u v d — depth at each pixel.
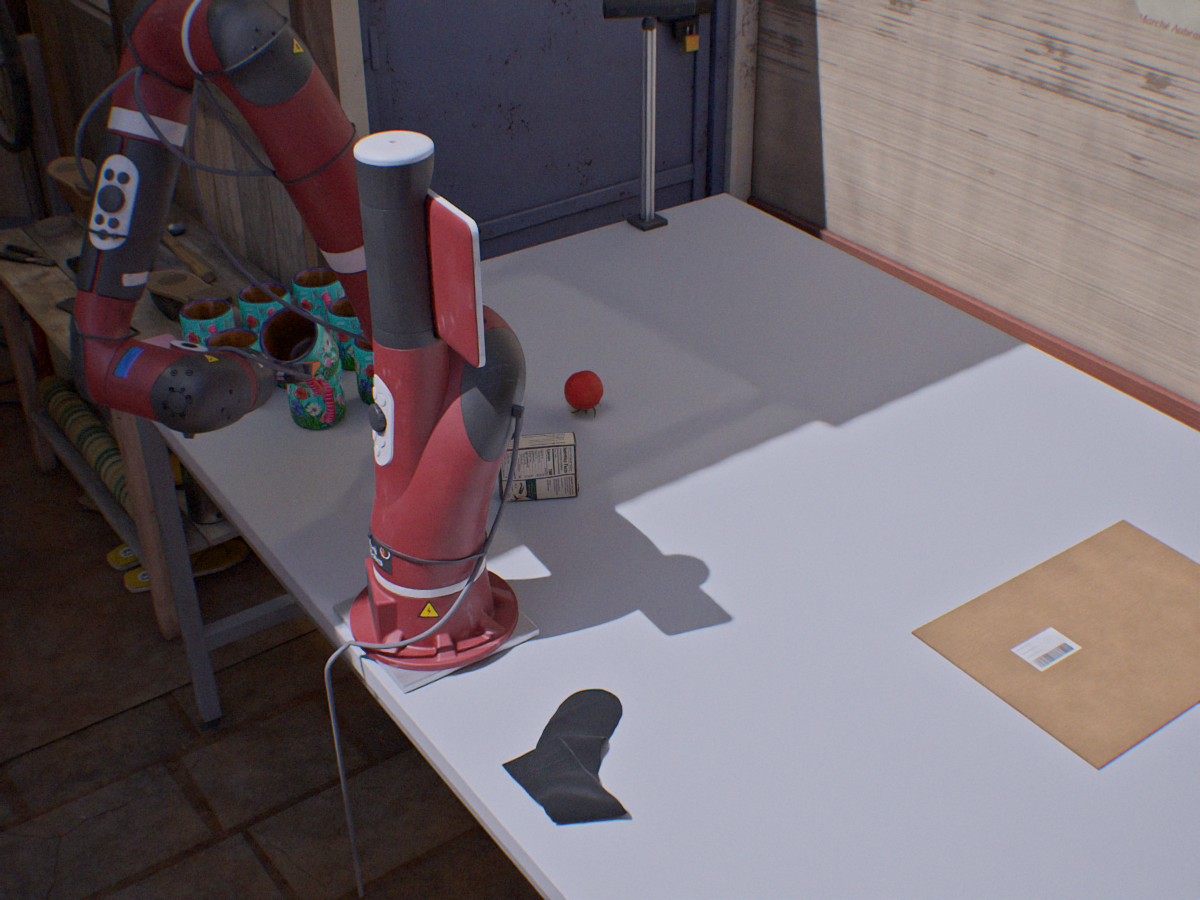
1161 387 2.751
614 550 1.920
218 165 3.165
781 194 3.487
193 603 2.611
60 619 3.044
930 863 1.454
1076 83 2.683
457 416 1.589
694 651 1.743
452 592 1.691
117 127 1.603
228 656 2.941
